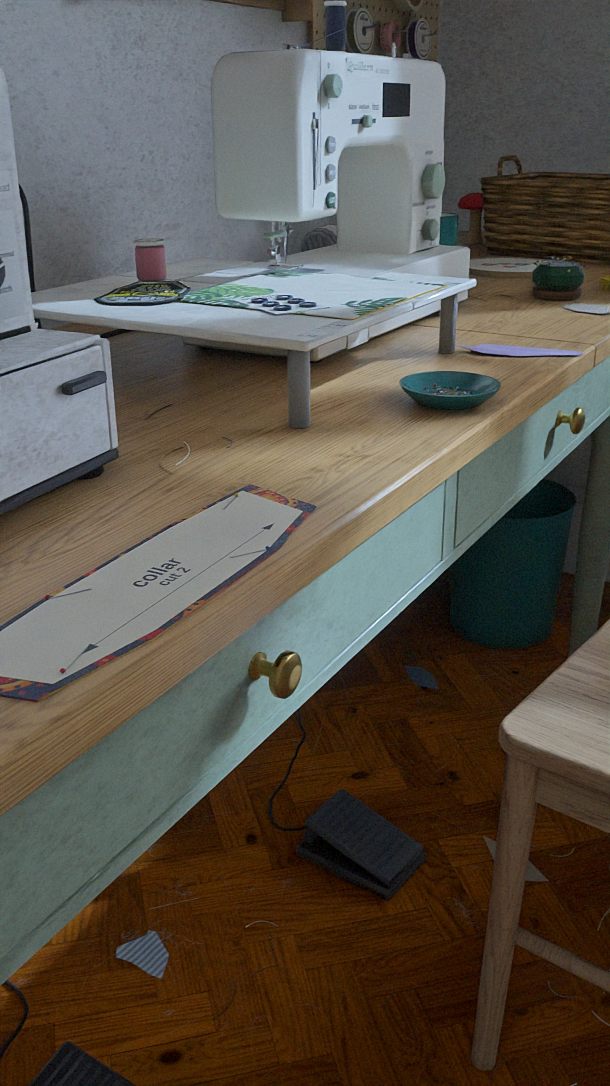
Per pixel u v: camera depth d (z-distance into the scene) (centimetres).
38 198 116.6
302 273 105.2
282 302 89.1
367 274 105.5
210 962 123.7
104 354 67.1
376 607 74.7
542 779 92.1
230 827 147.3
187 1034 113.9
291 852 142.3
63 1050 103.7
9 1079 108.3
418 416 82.6
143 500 65.3
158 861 140.7
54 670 45.2
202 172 142.3
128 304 89.6
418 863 137.5
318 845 140.4
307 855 139.2
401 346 107.1
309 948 125.7
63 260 122.2
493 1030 106.4
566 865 139.2
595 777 86.1
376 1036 113.4
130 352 105.4
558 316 122.2
